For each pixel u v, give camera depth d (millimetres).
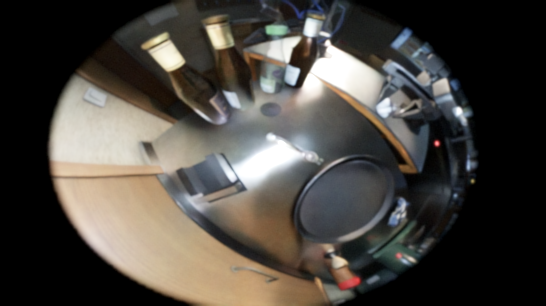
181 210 207
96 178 70
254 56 401
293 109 303
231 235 245
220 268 106
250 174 276
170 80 1119
